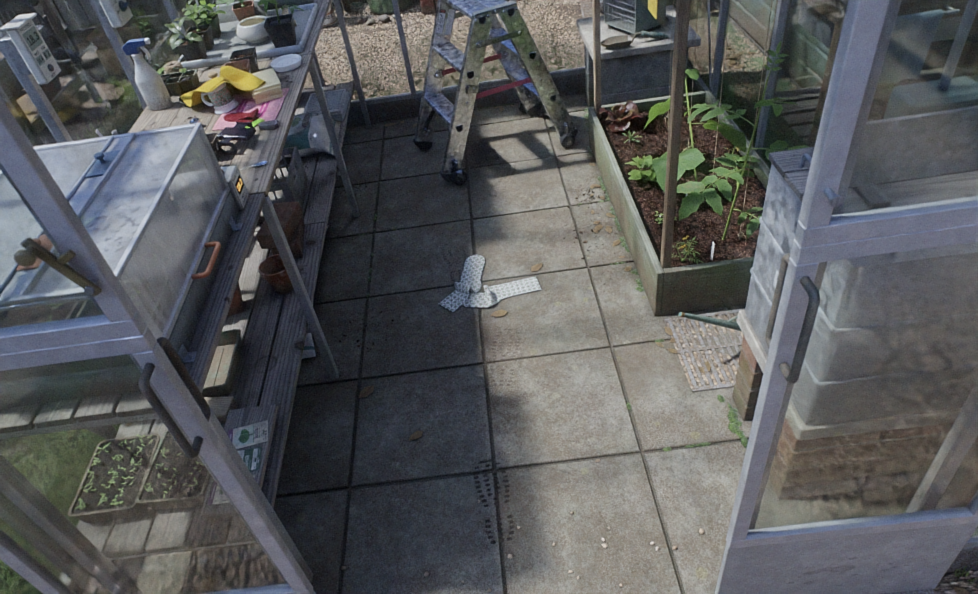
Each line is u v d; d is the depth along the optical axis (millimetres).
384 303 2719
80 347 959
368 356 2503
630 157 3009
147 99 2447
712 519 1852
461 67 3027
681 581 1743
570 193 3137
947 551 1514
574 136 3459
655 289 2384
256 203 1883
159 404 990
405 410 2286
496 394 2286
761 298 1778
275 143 2147
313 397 2385
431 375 2392
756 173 2782
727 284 2379
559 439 2115
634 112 3192
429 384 2361
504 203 3142
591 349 2392
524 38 3036
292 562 1402
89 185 1510
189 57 2753
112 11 2307
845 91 761
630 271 2668
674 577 1746
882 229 895
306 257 2547
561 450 2083
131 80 2528
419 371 2421
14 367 978
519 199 3151
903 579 1597
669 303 2424
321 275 2913
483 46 2976
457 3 3066
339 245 3062
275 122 2224
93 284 871
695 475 1960
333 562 1902
